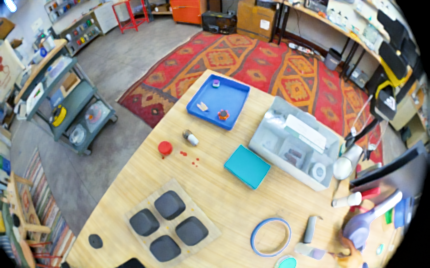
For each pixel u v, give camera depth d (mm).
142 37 2257
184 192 294
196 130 378
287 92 1356
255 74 1507
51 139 1336
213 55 1722
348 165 265
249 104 405
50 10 1187
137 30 2433
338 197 240
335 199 228
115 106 1456
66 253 621
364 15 602
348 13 866
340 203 200
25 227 372
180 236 224
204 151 349
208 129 377
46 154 1224
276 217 255
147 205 282
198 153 348
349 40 1148
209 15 1810
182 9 2009
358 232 122
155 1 2781
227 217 270
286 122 310
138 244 244
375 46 704
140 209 278
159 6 2505
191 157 345
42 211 823
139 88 1539
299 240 213
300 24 1666
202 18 1939
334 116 1165
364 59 1151
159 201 261
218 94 427
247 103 407
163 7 2357
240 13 1698
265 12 1473
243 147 327
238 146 331
